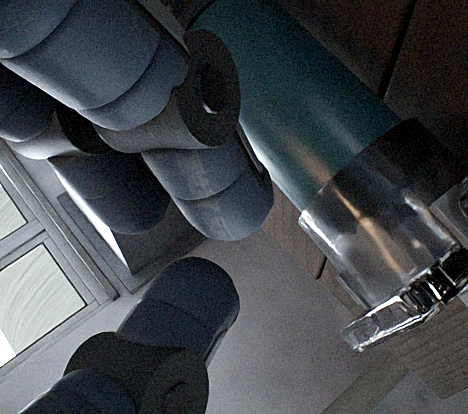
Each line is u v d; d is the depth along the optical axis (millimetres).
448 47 196
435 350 354
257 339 1490
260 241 1674
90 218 1573
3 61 50
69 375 73
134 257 1503
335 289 436
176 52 56
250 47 217
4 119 68
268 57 214
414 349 380
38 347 1545
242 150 72
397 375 1264
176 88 58
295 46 216
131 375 72
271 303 1552
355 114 202
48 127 72
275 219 452
